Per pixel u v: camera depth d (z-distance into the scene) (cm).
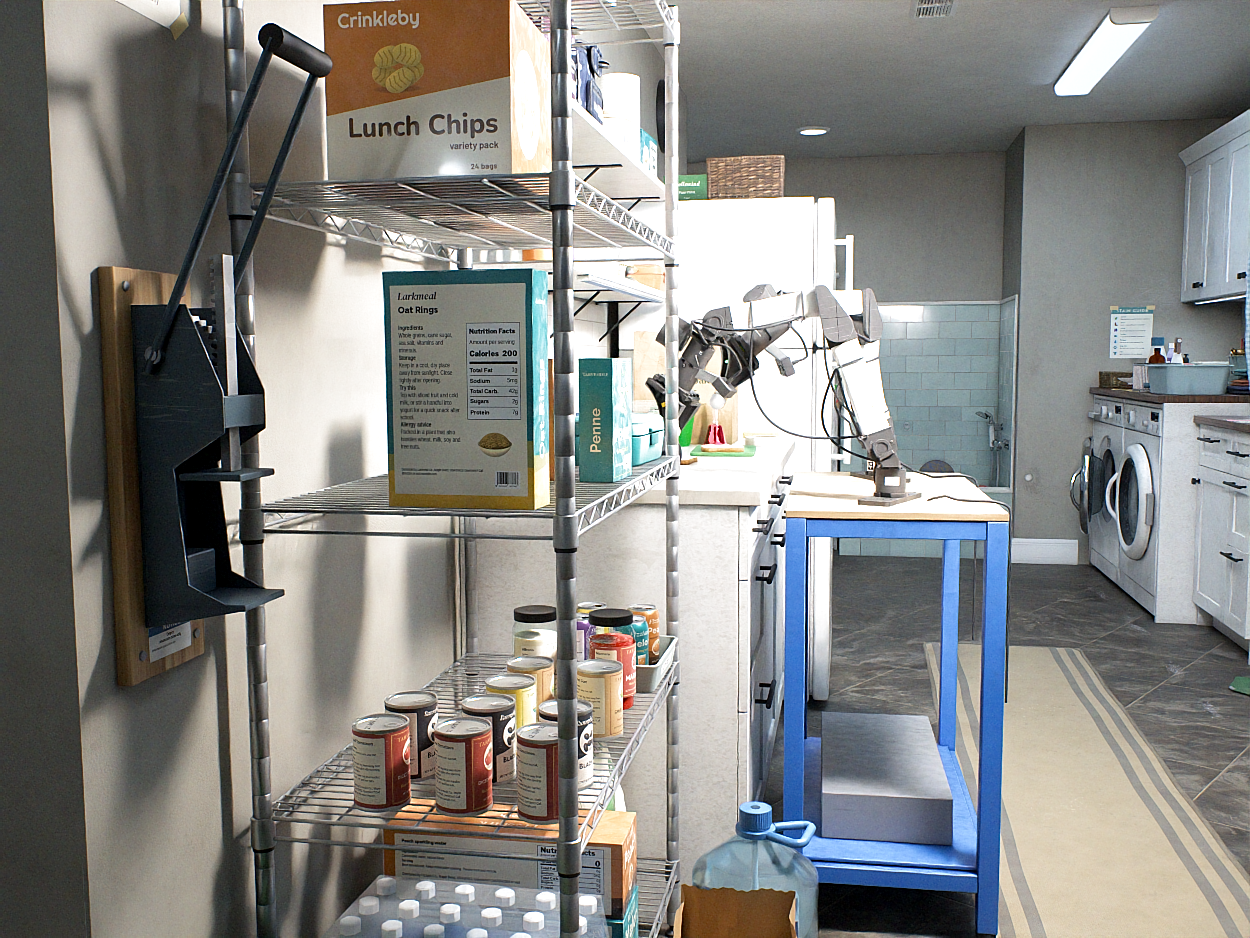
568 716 143.1
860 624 512.2
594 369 176.9
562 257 137.7
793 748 234.2
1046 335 649.6
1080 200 639.6
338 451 184.2
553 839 146.0
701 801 237.5
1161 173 630.6
